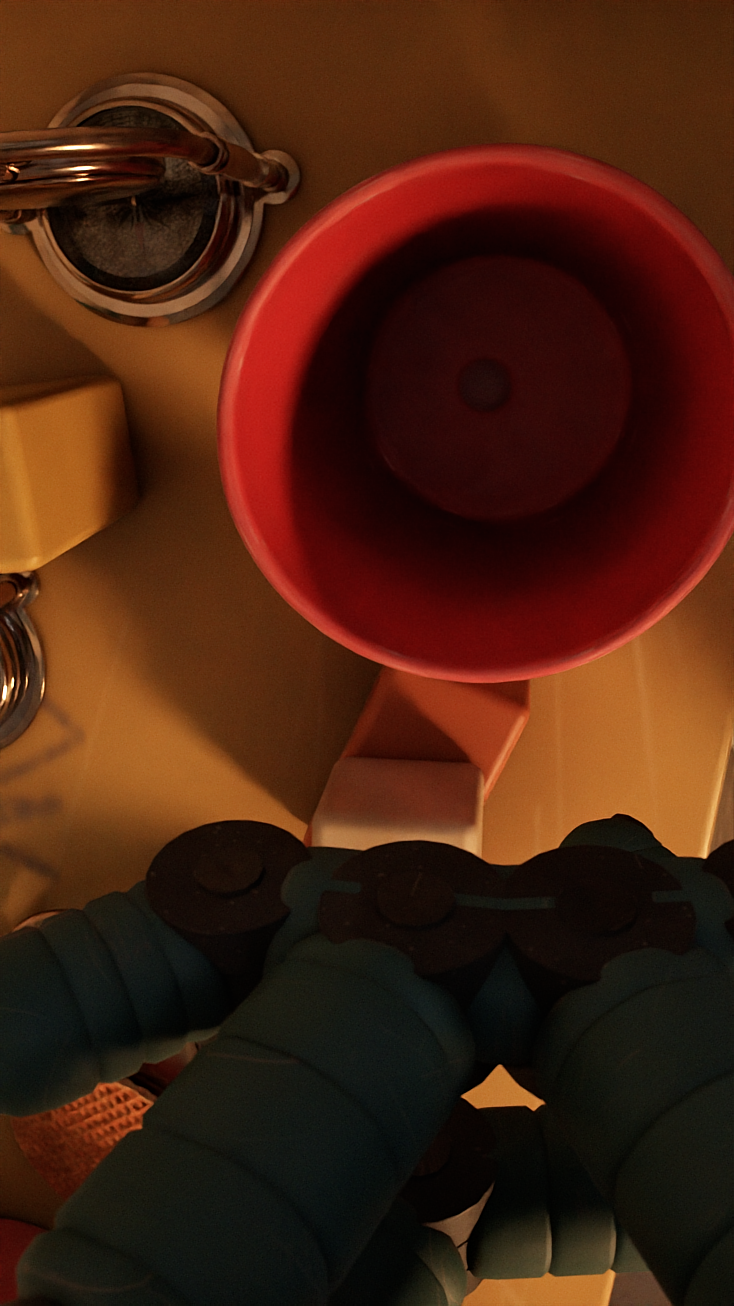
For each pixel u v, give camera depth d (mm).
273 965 108
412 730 318
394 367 322
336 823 286
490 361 316
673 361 272
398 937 104
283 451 269
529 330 314
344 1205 87
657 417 292
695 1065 91
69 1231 82
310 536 269
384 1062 94
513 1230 123
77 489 302
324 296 263
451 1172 125
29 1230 437
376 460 326
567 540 304
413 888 109
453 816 285
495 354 316
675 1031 93
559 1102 99
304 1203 85
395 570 287
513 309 313
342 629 253
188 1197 82
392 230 255
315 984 100
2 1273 411
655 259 241
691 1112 88
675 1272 84
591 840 172
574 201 237
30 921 387
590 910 106
